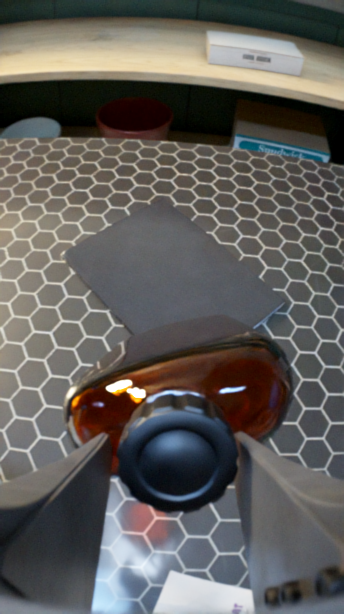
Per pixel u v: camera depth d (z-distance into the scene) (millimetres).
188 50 831
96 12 987
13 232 577
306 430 440
